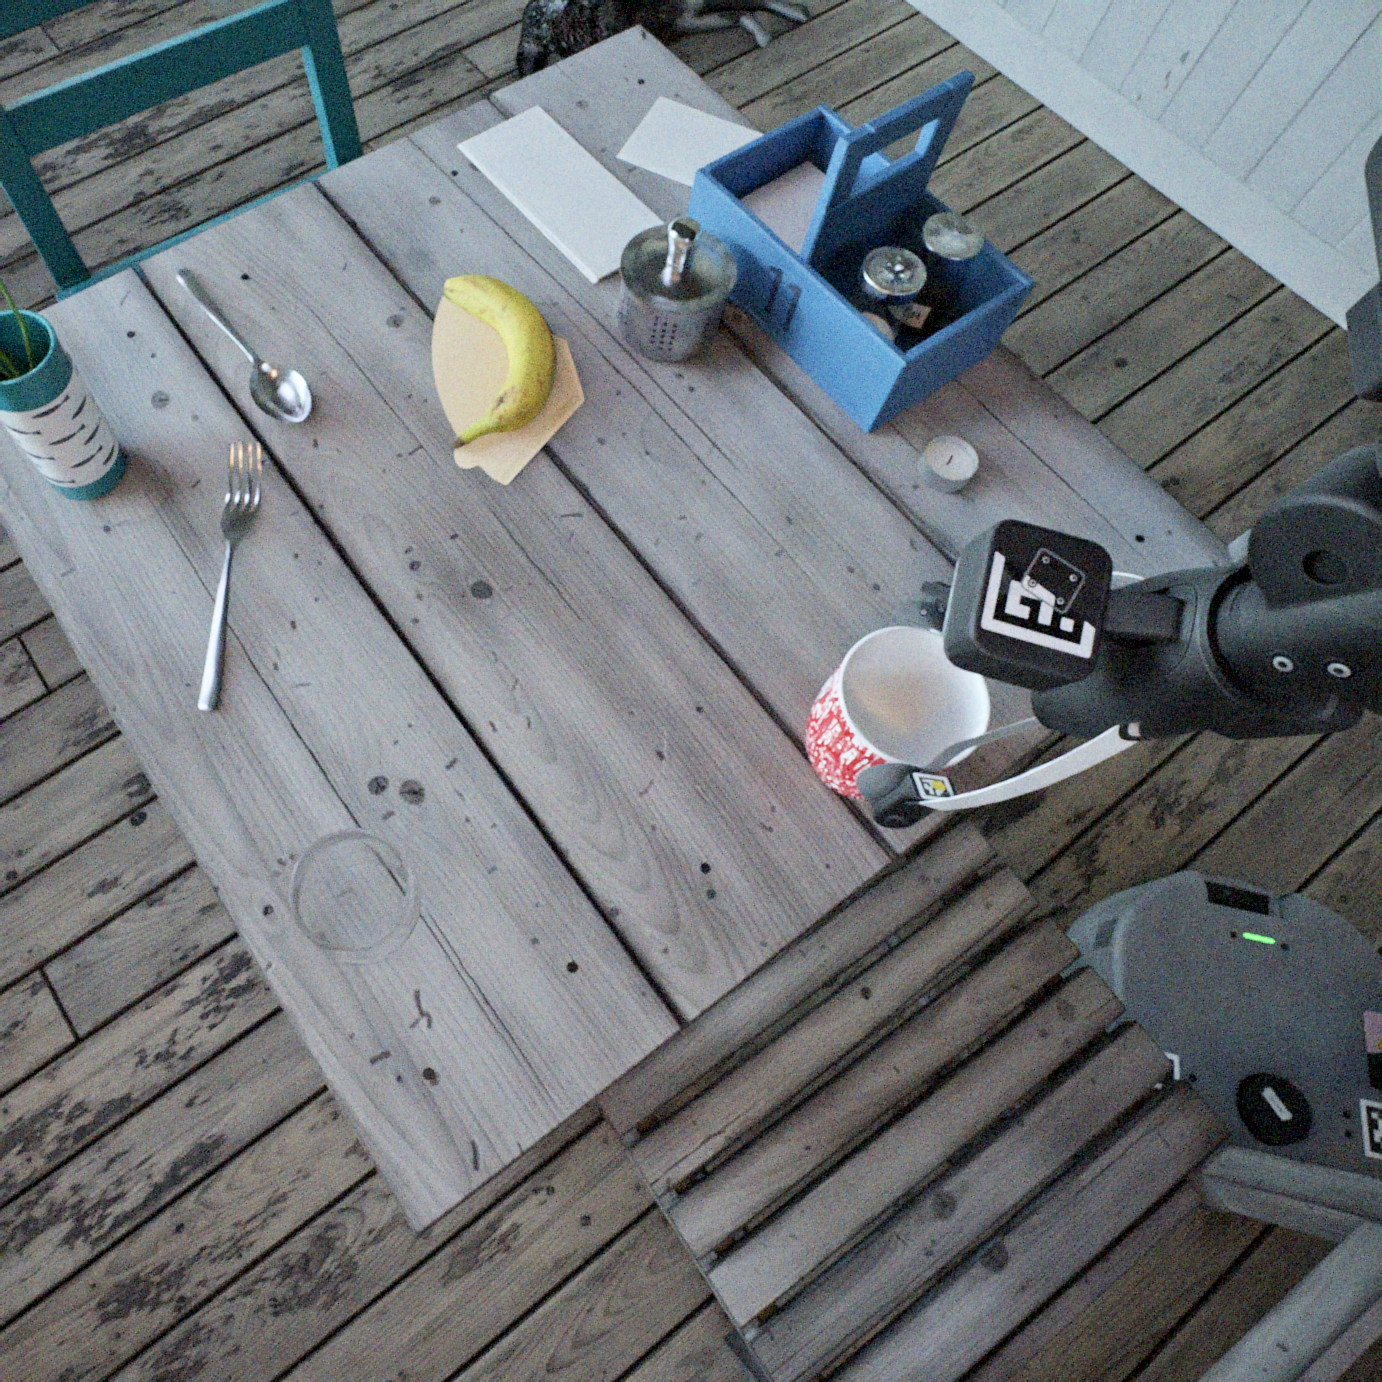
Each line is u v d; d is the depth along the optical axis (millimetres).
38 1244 1168
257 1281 1155
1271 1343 609
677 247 666
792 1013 1277
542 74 857
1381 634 271
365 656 639
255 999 1280
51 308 752
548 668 636
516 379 692
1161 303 1755
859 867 586
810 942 863
